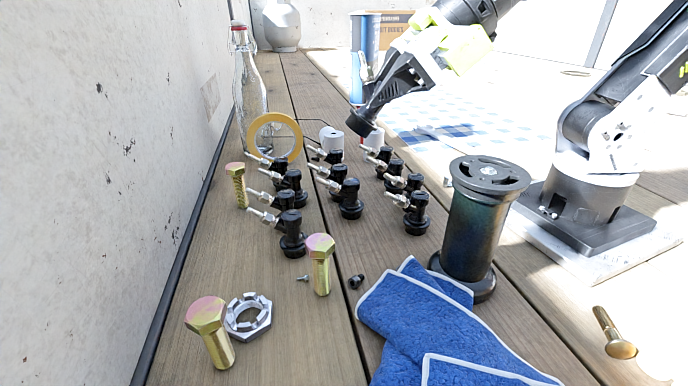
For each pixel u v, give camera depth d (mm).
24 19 178
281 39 2335
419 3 2744
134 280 270
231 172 436
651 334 279
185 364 264
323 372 257
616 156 343
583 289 328
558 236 381
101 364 211
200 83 597
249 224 442
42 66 189
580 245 356
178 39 485
